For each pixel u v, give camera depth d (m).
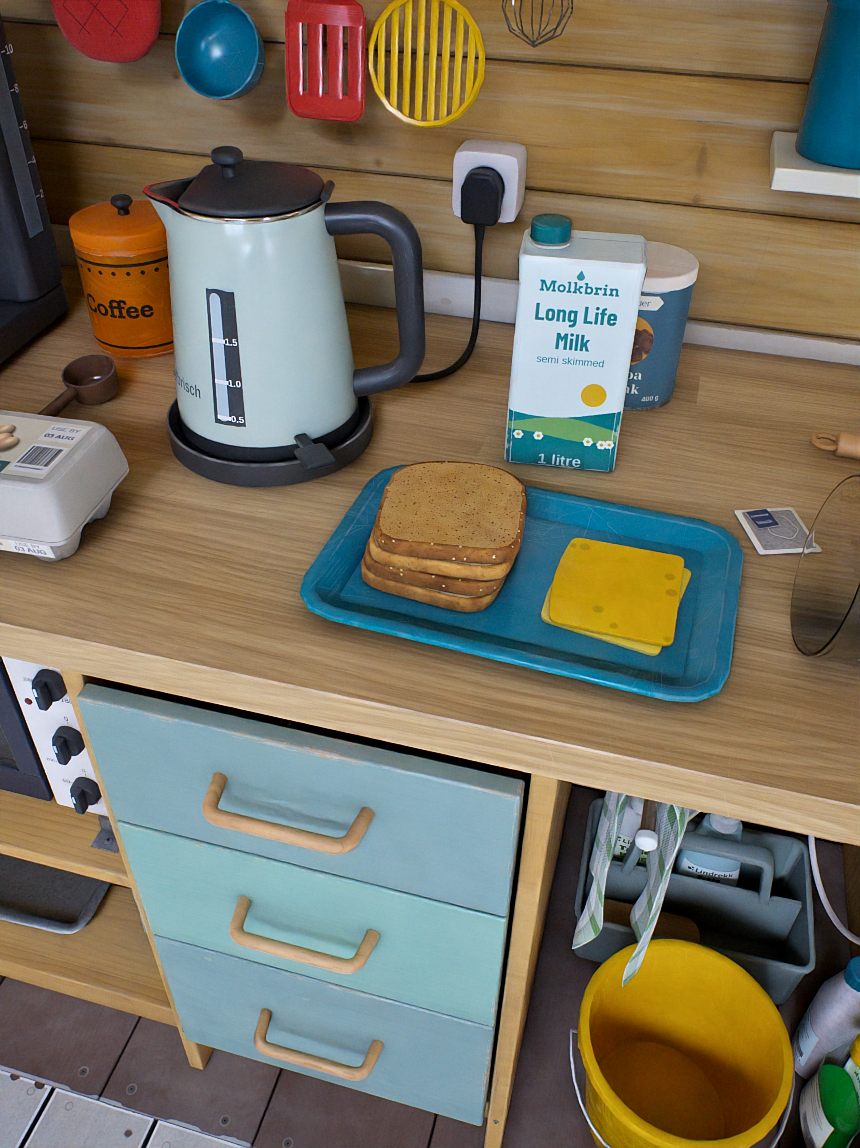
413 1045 0.938
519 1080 1.170
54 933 1.187
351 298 1.076
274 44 0.949
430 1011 0.888
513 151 0.922
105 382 0.878
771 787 0.564
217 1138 1.114
